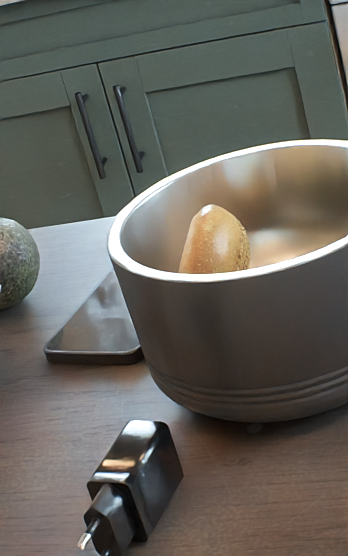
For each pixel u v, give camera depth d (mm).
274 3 1913
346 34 1912
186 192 672
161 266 666
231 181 680
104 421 644
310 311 544
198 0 1938
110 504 519
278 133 2026
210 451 593
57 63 2040
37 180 2174
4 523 580
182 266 603
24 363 728
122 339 705
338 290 544
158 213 661
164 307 564
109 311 743
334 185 665
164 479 555
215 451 591
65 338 725
